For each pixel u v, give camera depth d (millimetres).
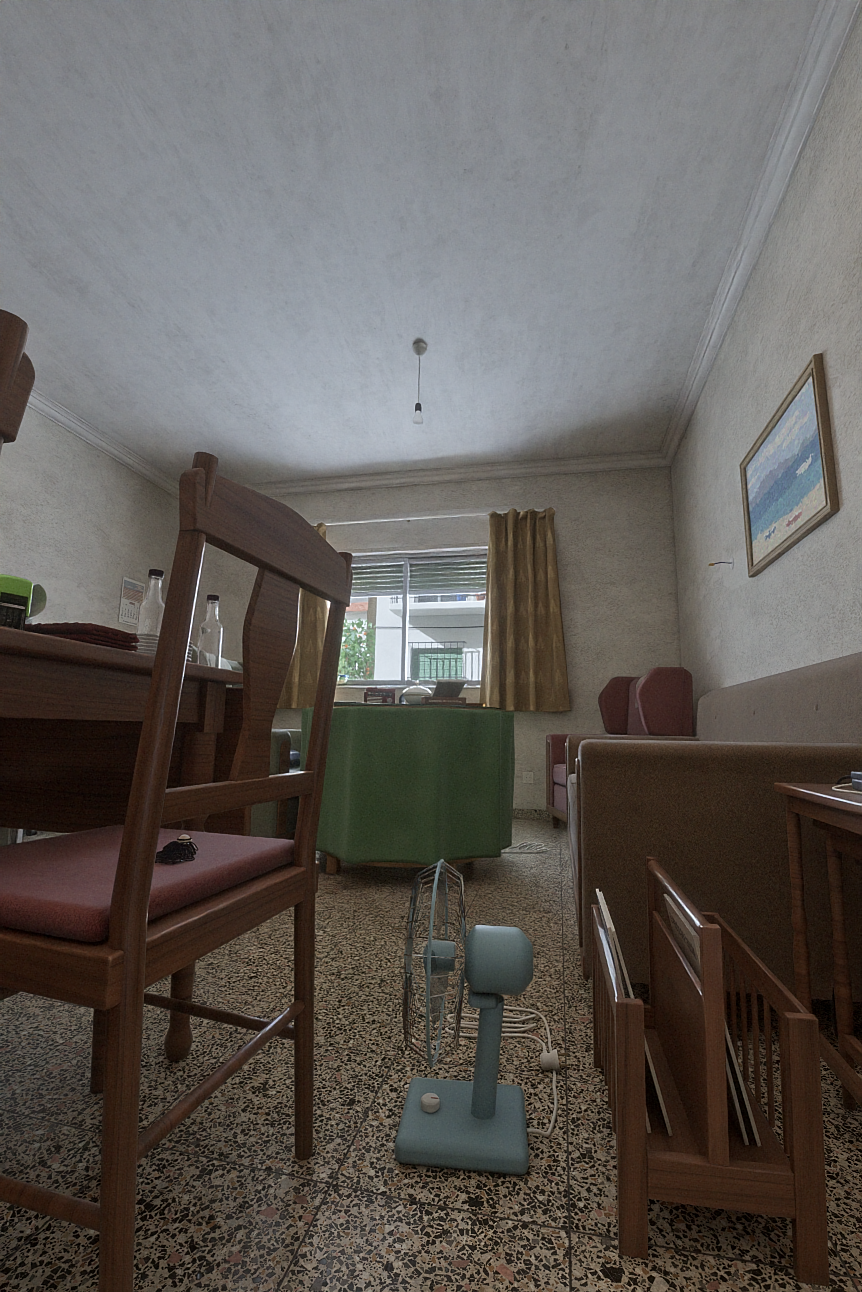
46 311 2845
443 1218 720
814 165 1811
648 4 1573
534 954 1610
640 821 1235
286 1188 763
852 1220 712
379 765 2286
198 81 1795
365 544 4682
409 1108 887
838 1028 961
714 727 2565
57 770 1326
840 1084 1005
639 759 1251
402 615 4605
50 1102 921
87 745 1316
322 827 2416
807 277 1899
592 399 3566
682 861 1205
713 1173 662
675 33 1641
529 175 2107
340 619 936
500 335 2997
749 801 1195
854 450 1636
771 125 1893
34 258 2509
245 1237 683
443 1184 776
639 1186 675
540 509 4301
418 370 3309
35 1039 1107
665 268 2527
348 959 1553
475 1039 1157
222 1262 648
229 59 1732
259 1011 1254
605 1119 916
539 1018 1247
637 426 3871
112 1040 525
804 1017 671
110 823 1278
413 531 4608
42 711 784
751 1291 619
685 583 3838
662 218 2273
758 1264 652
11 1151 808
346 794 2304
